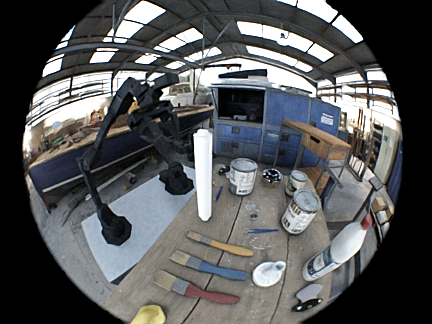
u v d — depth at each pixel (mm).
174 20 3373
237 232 359
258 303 119
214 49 8225
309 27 1792
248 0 1680
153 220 583
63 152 627
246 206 468
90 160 264
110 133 1111
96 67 4208
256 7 2043
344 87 3773
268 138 2258
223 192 548
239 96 2637
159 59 7911
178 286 171
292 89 1938
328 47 2237
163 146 286
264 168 2346
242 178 483
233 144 2563
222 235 350
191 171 1065
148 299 112
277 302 104
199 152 292
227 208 461
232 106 3081
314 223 331
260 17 2502
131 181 1728
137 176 1997
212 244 309
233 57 10046
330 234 805
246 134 2388
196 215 427
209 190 345
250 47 7110
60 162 619
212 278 212
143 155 2473
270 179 543
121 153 1383
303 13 1119
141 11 1756
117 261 293
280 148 2237
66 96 3101
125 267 282
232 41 6376
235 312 102
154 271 208
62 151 612
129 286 129
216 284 194
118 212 576
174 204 715
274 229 349
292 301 86
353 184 1495
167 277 192
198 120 3060
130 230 480
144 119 242
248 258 267
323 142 892
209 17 3623
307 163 2110
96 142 275
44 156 389
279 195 513
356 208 926
